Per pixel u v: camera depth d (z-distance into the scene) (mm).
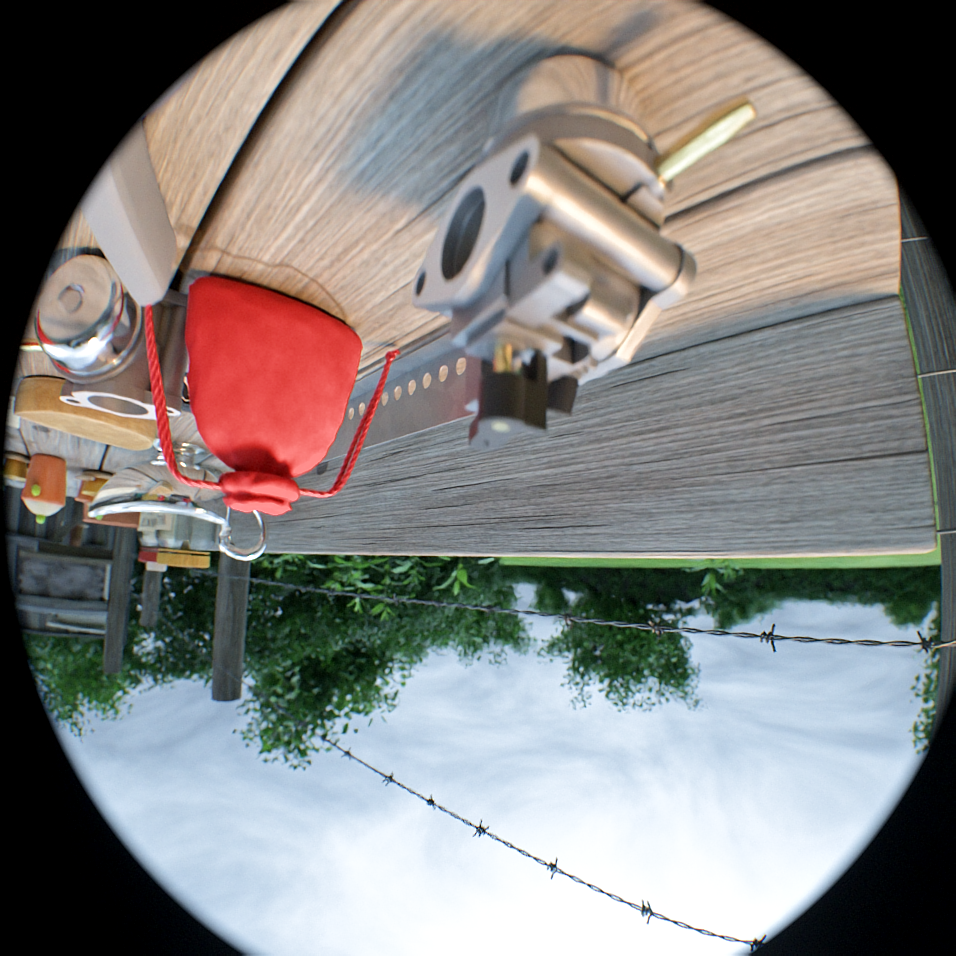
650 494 243
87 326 152
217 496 488
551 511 287
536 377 108
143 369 186
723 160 124
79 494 702
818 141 109
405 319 226
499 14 88
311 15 85
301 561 6731
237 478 179
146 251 122
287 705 11248
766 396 208
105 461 595
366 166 134
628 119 90
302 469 207
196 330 176
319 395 206
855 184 121
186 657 5000
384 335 243
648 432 249
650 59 96
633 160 90
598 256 107
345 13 91
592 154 90
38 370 273
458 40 95
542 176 82
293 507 567
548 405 129
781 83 94
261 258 178
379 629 9039
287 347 195
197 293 178
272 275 190
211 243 167
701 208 147
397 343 251
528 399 105
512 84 99
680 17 83
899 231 136
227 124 114
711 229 154
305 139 123
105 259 160
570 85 92
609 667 38694
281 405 192
